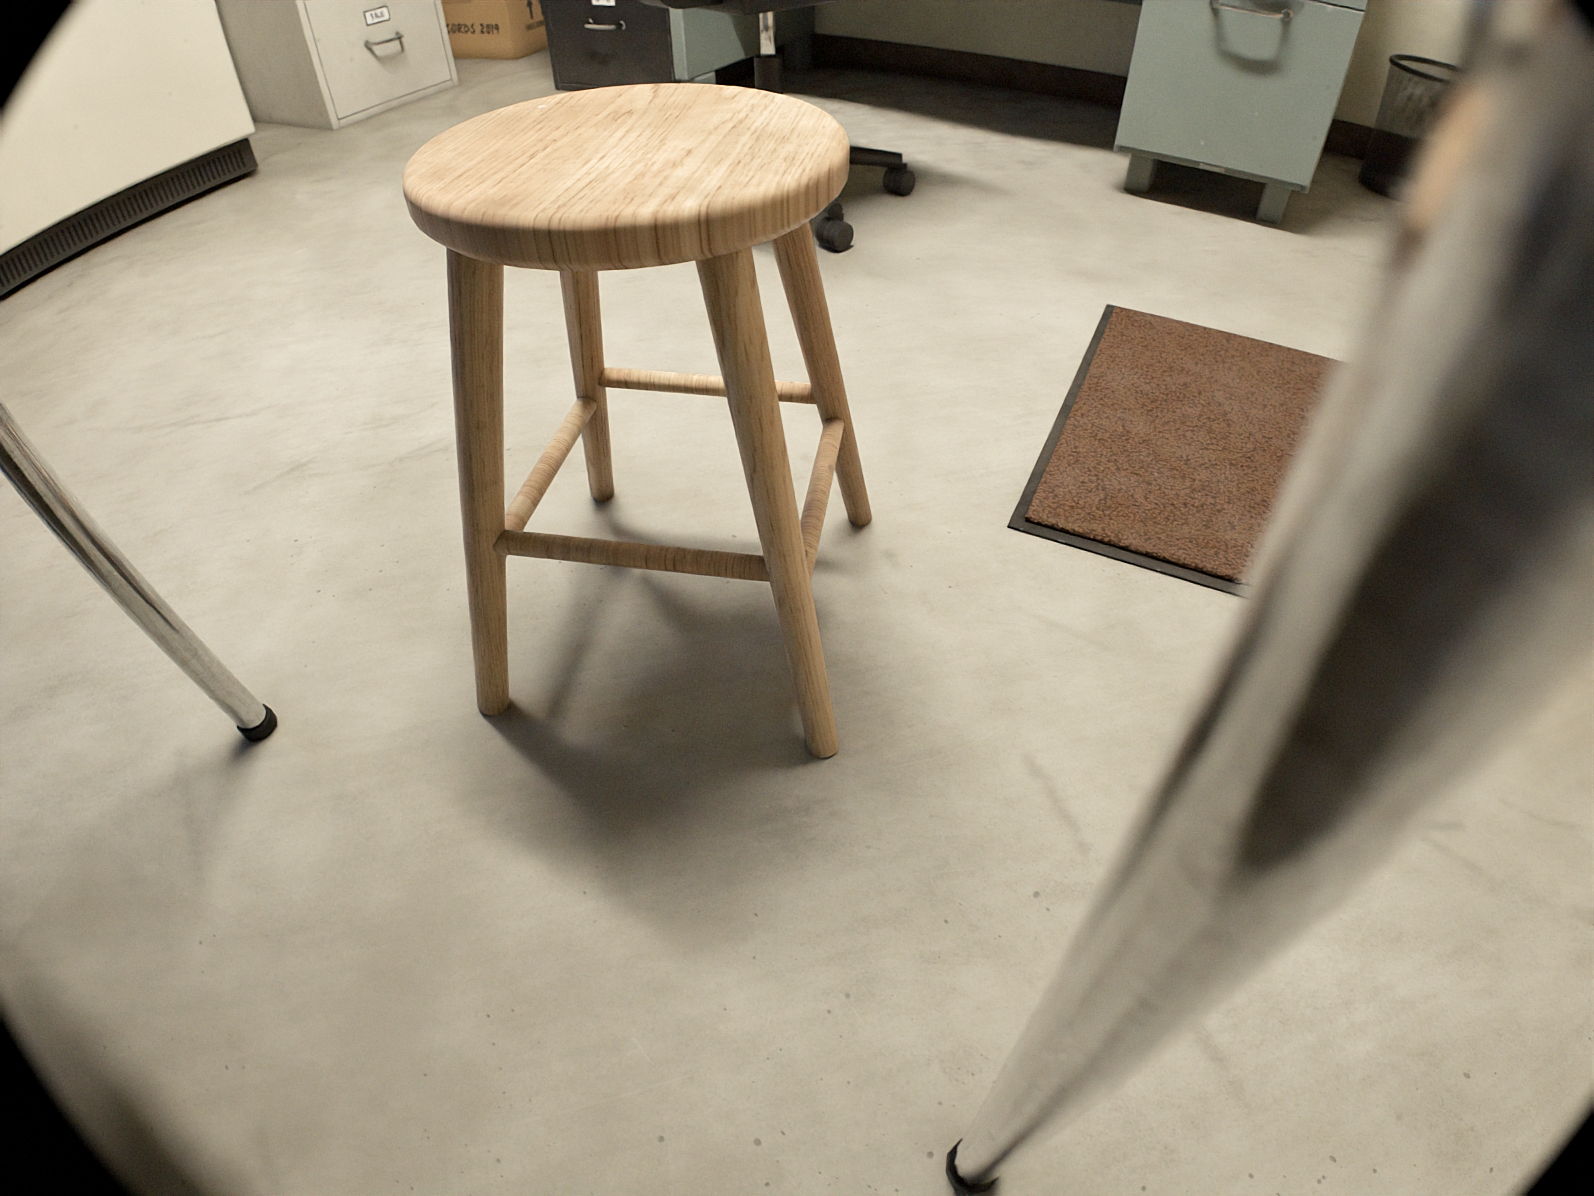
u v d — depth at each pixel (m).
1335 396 0.058
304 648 0.783
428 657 0.778
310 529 0.909
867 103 2.132
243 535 0.902
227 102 1.670
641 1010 0.555
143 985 0.542
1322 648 0.063
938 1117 0.507
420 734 0.715
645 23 2.010
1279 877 0.083
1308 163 1.430
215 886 0.604
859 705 0.742
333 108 2.042
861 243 1.465
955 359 1.177
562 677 0.763
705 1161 0.487
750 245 0.461
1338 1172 0.470
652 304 1.293
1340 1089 0.508
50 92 1.304
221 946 0.570
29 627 0.794
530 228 0.419
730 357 0.502
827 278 1.362
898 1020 0.552
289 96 2.064
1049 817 0.664
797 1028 0.548
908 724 0.728
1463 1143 0.471
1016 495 0.958
